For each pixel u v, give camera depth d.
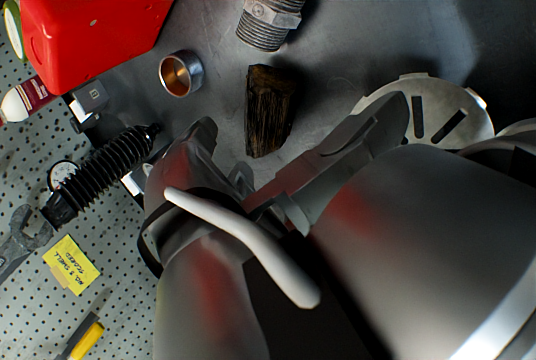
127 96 0.295
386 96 0.101
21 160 0.307
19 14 0.182
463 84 0.118
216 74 0.207
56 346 0.287
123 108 0.319
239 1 0.152
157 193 0.092
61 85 0.134
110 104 0.332
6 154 0.281
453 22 0.099
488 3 0.080
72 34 0.105
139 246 0.076
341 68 0.155
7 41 0.262
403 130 0.105
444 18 0.101
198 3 0.166
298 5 0.120
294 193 0.084
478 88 0.114
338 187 0.088
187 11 0.174
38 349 0.254
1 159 0.273
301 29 0.149
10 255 0.241
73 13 0.096
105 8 0.114
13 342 0.218
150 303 0.483
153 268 0.081
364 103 0.136
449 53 0.112
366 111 0.099
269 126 0.165
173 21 0.187
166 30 0.197
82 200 0.208
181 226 0.078
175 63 0.219
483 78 0.108
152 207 0.089
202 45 0.192
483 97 0.115
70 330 0.323
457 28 0.100
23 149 0.311
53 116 0.363
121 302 0.429
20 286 0.267
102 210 0.436
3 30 0.249
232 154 0.269
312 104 0.185
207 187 0.089
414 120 0.152
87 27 0.112
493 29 0.087
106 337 0.379
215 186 0.092
